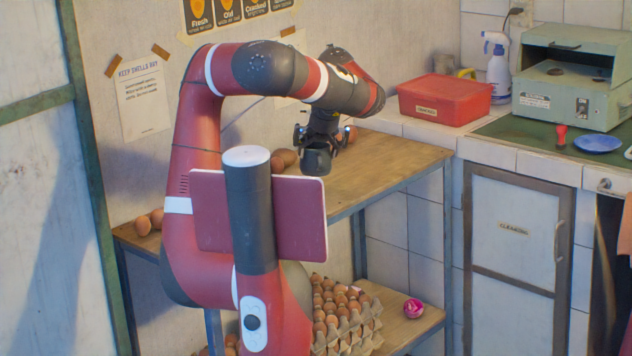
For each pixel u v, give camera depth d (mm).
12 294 1856
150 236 2275
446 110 2723
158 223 2278
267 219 1598
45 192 1873
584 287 2535
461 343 2940
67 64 1854
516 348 2770
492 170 2604
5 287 1839
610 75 2667
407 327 2820
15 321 1875
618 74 2553
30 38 1777
